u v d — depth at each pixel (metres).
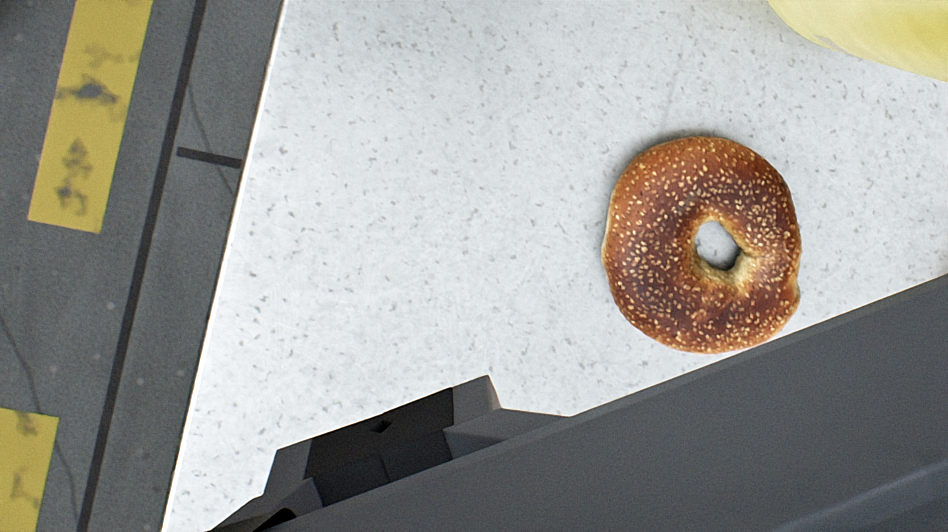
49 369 1.297
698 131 0.601
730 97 0.603
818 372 0.118
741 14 0.600
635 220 0.569
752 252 0.593
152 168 1.302
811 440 0.106
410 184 0.574
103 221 1.296
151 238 1.307
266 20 1.313
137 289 1.309
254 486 0.571
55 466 1.307
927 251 0.633
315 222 0.566
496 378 0.591
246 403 0.567
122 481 1.324
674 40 0.594
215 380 0.563
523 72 0.580
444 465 0.124
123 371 1.314
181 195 1.310
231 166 1.318
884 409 0.108
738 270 0.599
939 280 0.133
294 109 0.560
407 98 0.570
